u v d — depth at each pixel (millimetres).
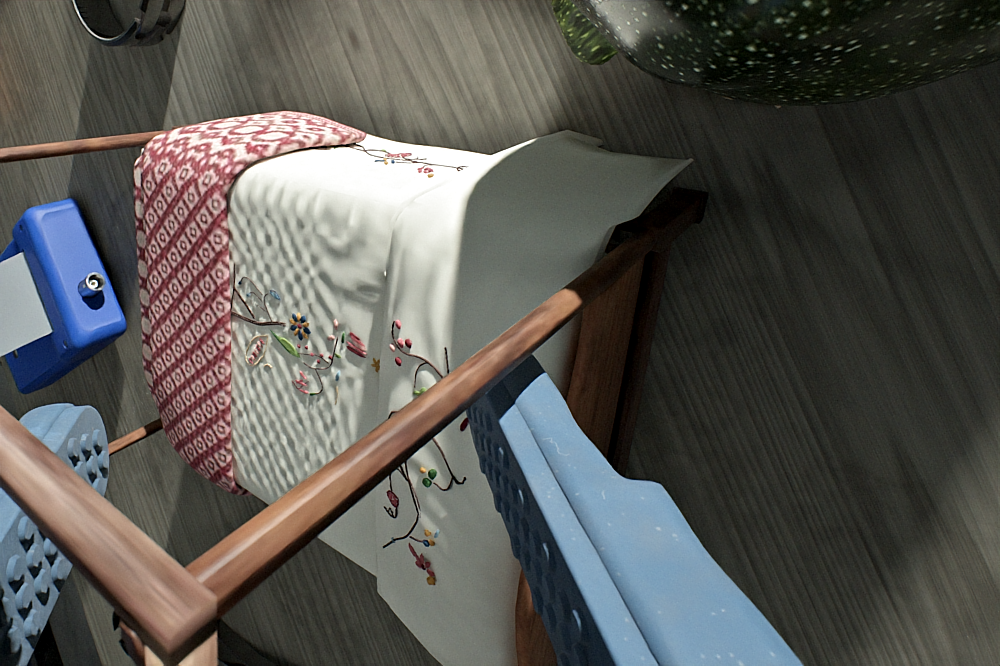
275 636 337
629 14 102
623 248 123
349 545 193
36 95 402
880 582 159
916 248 144
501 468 87
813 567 168
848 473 160
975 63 90
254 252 196
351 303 173
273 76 265
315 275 180
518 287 128
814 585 169
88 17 316
